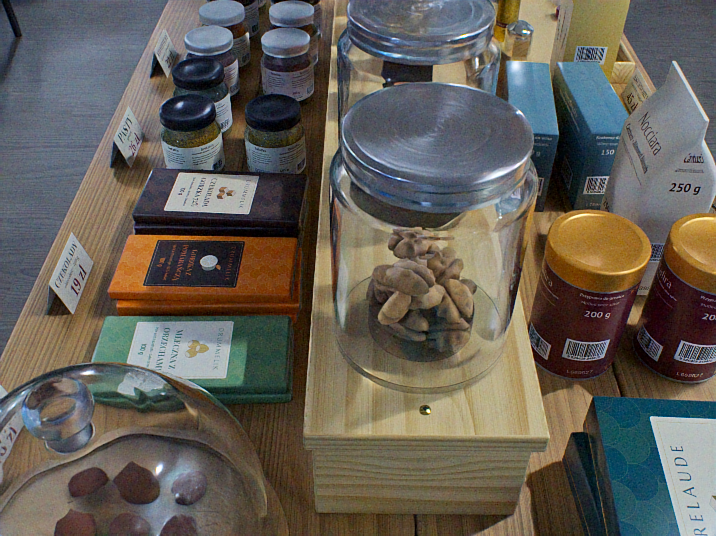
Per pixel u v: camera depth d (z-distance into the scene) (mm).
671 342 608
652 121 648
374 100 439
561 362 621
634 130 667
